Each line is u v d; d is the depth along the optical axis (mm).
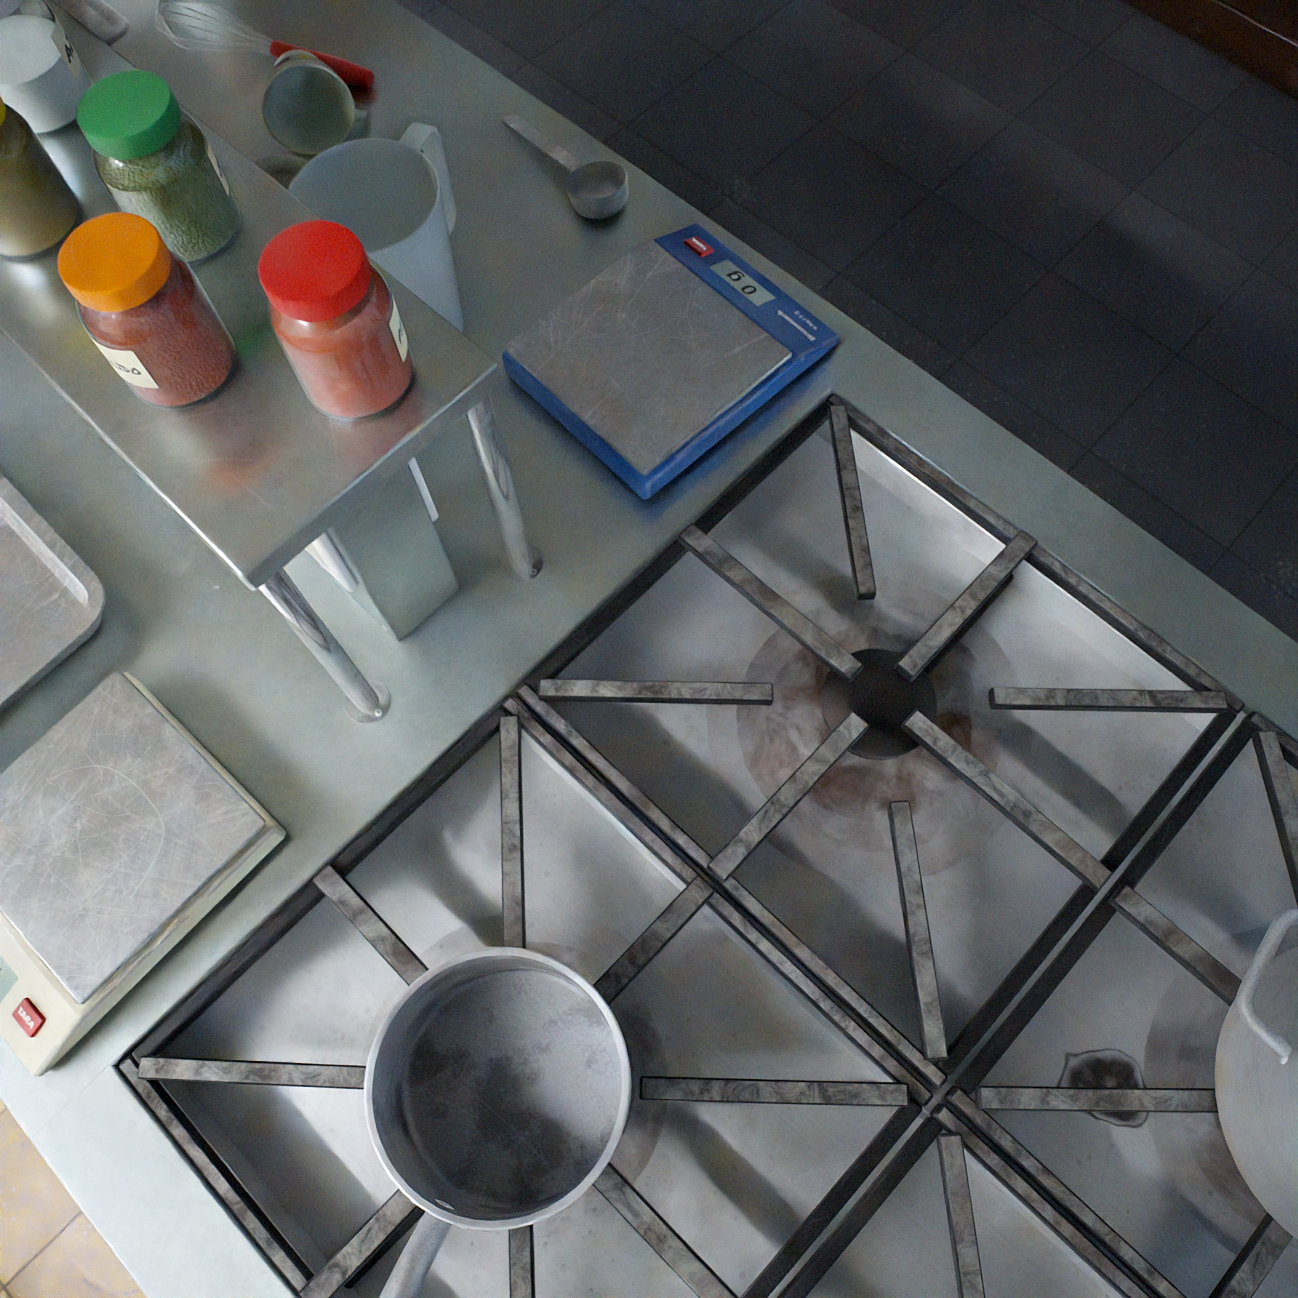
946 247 2157
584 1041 744
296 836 819
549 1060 740
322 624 717
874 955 829
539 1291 747
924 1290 741
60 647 840
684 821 872
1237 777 874
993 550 926
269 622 887
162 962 786
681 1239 700
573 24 2429
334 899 788
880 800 875
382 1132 656
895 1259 749
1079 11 2413
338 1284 693
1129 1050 797
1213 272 2120
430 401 642
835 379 964
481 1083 735
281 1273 710
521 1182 711
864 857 858
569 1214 766
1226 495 1929
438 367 651
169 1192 727
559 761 835
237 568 603
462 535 913
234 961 782
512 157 1075
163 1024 766
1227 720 832
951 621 860
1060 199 2199
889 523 970
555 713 848
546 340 931
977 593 868
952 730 895
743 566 883
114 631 888
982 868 852
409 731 849
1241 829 858
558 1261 754
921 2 2432
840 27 2406
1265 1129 655
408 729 849
